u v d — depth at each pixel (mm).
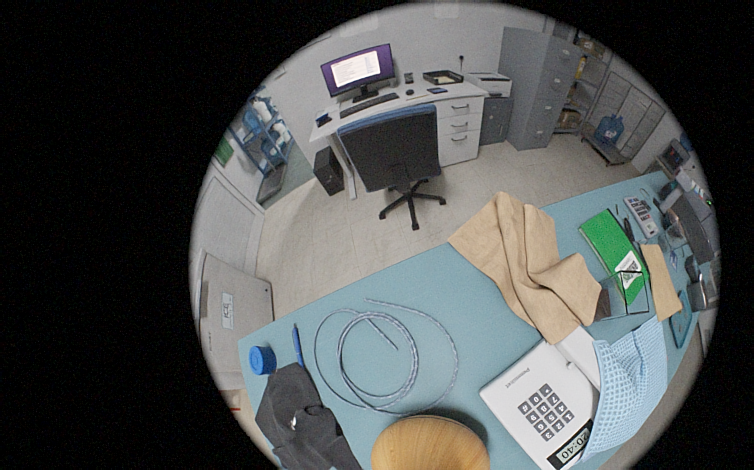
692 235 341
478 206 1470
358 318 279
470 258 327
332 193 1497
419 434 162
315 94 840
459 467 129
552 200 1529
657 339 258
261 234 1393
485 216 357
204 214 558
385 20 508
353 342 273
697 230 310
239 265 1016
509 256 291
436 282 313
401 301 300
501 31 801
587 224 348
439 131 1234
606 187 421
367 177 818
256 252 1283
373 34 597
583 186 1638
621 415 140
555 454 155
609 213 365
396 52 834
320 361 255
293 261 1282
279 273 1238
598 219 355
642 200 410
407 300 301
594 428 152
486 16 632
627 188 434
